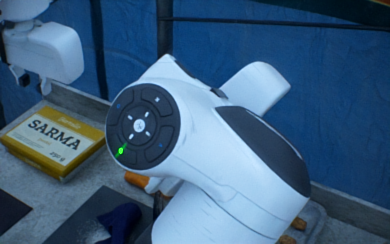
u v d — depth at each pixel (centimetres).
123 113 43.4
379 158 131.1
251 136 44.2
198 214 44.2
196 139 42.1
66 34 78.8
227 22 123.4
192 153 42.0
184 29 143.7
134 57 161.3
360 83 123.9
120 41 161.7
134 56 161.0
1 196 115.7
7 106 211.3
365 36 118.1
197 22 140.9
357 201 107.0
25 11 75.9
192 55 147.8
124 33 158.5
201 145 42.2
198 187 45.1
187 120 41.8
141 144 42.2
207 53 145.1
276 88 60.3
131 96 43.3
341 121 133.4
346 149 135.1
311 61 130.1
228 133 44.0
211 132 43.0
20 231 108.3
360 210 107.7
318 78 132.0
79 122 130.0
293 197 43.6
